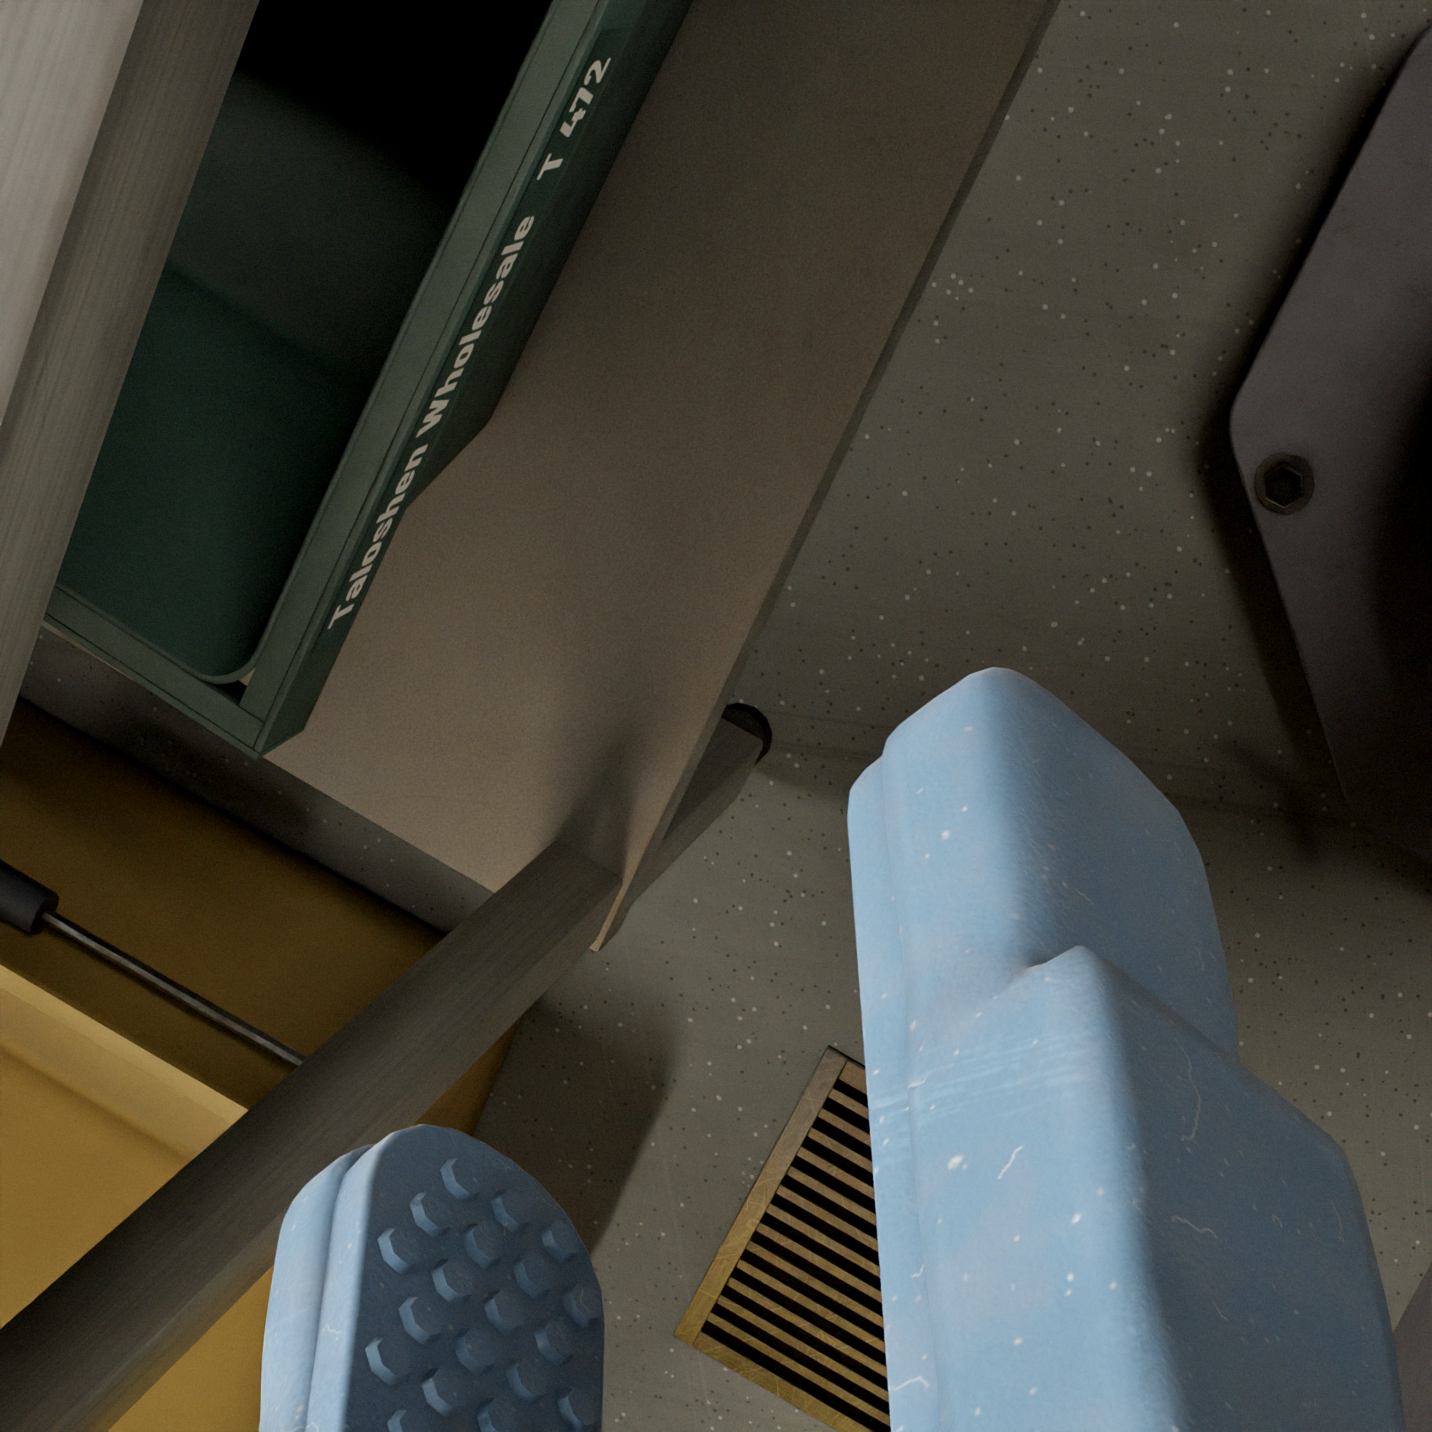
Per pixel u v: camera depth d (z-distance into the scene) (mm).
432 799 1068
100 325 313
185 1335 743
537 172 747
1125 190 1120
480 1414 151
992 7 900
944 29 907
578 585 1018
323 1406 144
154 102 296
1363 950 1185
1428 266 1041
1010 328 1155
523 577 1025
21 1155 1368
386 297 1004
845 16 918
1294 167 1093
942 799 132
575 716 1035
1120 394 1148
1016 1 896
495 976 946
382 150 987
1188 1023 119
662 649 1014
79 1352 692
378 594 1048
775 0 924
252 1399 1277
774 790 1260
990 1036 117
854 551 1211
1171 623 1171
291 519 919
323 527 796
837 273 947
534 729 1043
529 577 1024
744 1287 1344
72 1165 1376
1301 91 1083
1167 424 1145
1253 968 1206
